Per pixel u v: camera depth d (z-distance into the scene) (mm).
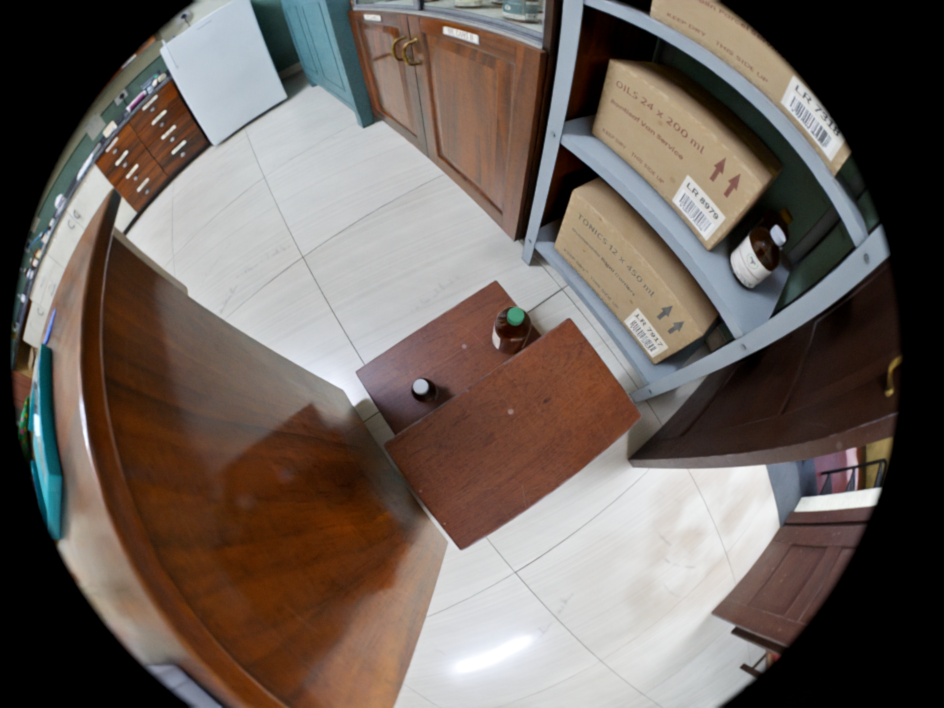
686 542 833
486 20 413
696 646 643
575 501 910
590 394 609
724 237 483
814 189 255
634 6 212
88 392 89
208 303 1127
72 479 67
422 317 1066
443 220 1152
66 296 106
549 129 569
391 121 1149
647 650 702
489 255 1110
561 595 828
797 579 336
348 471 554
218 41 610
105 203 130
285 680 97
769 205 455
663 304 680
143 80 498
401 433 607
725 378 780
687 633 692
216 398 295
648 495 895
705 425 662
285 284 1121
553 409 606
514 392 617
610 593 814
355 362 1038
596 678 685
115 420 124
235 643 96
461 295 1078
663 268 647
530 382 620
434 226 1147
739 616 499
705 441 582
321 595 233
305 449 448
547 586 841
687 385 974
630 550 851
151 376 195
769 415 399
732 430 504
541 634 788
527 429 599
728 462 451
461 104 710
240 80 1063
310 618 190
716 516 843
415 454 596
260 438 343
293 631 158
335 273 1120
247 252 1173
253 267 1151
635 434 948
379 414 998
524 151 666
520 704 669
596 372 619
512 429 601
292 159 1302
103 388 108
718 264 474
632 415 595
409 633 295
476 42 460
